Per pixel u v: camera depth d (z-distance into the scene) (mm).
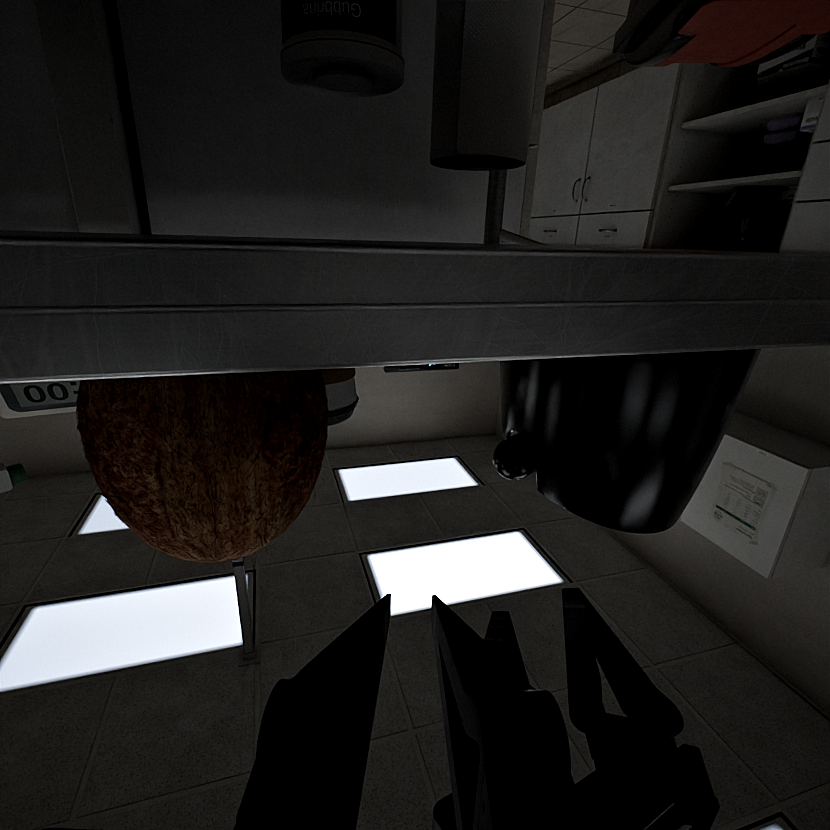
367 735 140
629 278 178
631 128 2078
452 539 3180
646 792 215
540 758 103
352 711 113
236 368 148
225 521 193
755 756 1860
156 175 634
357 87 442
